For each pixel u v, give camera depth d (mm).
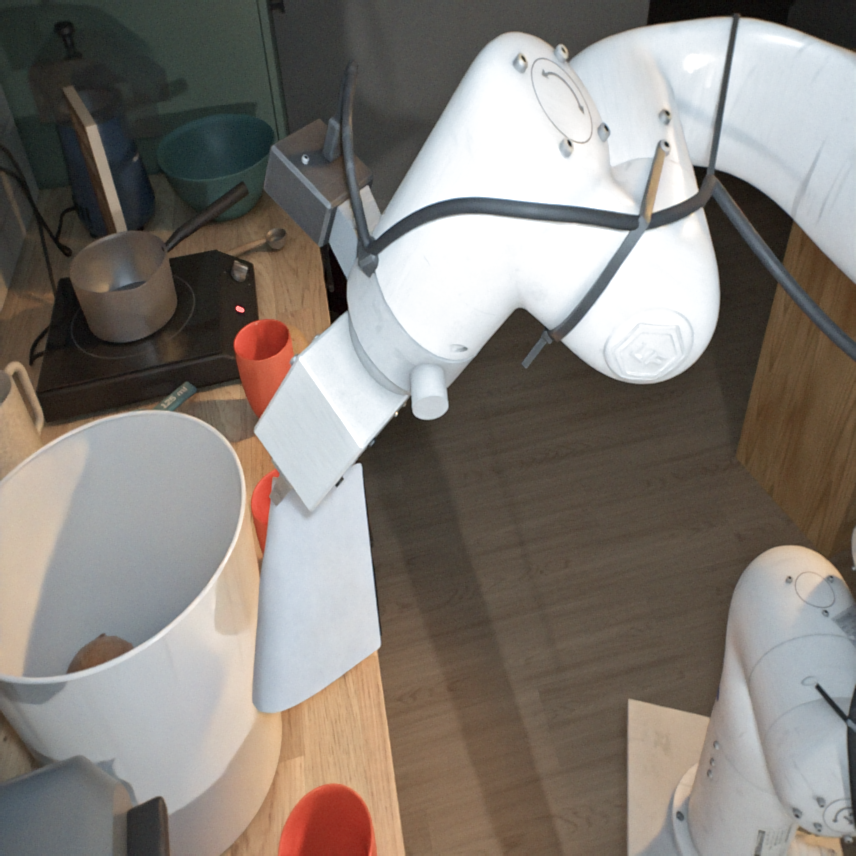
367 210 396
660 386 2671
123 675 591
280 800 828
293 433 401
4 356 1349
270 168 386
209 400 1255
